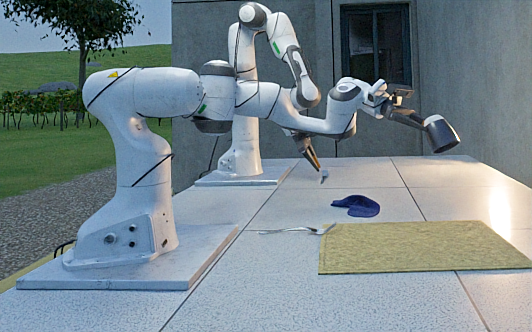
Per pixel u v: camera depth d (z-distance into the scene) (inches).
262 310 26.31
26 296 29.15
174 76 35.52
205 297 28.25
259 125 218.28
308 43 219.46
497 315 24.90
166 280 29.52
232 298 28.00
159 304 27.46
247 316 25.64
